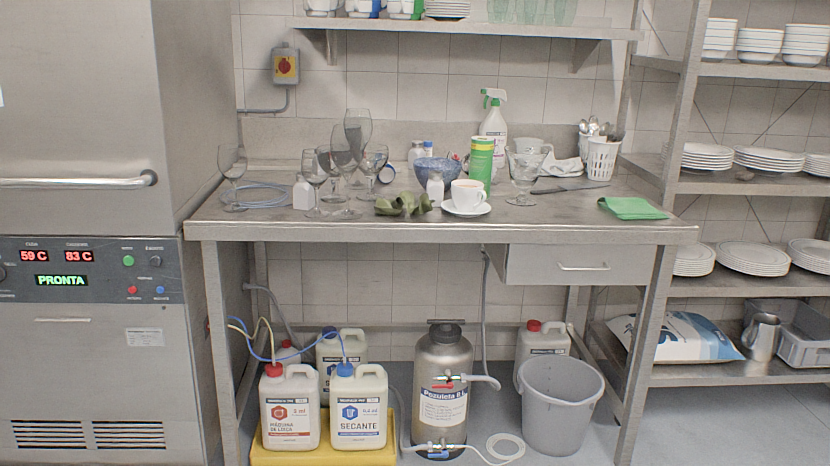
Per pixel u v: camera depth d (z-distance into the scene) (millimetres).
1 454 1584
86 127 1272
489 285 2342
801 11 2033
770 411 2180
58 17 1189
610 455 1935
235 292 1986
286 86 2018
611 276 1560
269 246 2223
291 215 1501
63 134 1274
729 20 1669
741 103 2141
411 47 1999
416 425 1893
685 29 2033
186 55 1441
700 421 2116
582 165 2015
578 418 1844
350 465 1837
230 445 1678
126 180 1254
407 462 1878
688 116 1691
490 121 2000
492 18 1975
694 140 2181
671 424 2097
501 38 2007
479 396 2228
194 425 1587
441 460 1887
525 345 2157
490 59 2030
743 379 2053
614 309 2419
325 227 1428
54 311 1440
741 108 2148
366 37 1978
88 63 1225
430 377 1790
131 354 1496
